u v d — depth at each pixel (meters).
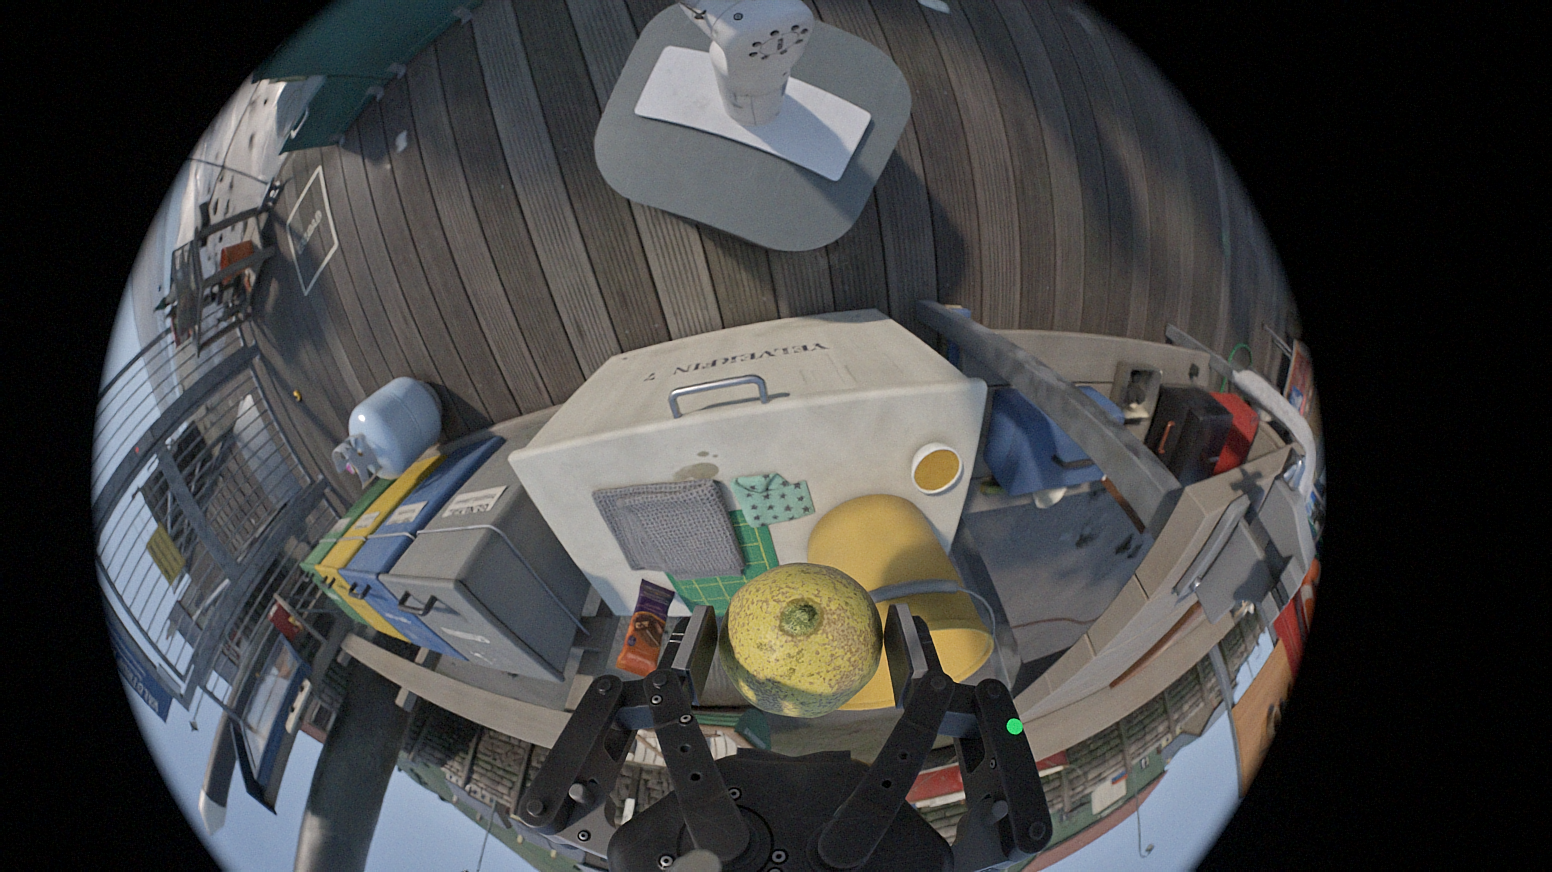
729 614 0.143
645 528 0.576
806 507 0.532
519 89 0.430
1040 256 0.553
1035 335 0.508
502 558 0.624
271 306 0.731
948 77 0.310
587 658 0.824
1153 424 0.477
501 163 0.581
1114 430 0.226
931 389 0.392
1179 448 0.371
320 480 1.545
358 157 0.425
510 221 0.699
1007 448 0.592
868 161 0.369
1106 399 0.465
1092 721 0.316
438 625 0.650
